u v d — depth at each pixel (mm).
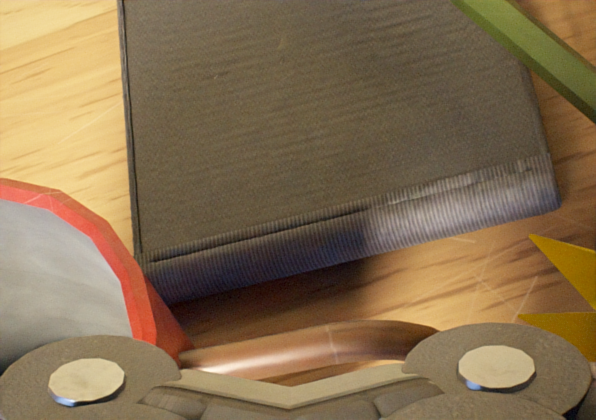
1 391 129
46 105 311
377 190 268
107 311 219
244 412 123
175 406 124
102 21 317
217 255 270
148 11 301
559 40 233
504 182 262
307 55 285
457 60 276
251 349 187
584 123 275
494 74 273
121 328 223
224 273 270
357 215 266
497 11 237
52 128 308
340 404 124
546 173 260
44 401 127
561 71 228
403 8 284
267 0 294
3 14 326
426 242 273
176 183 280
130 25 301
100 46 314
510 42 235
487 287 265
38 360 133
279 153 277
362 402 124
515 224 270
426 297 268
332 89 280
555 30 286
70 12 321
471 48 276
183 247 273
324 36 286
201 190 278
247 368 187
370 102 277
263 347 187
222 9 296
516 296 263
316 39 286
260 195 274
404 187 267
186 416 123
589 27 284
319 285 274
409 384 126
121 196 295
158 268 272
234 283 272
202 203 277
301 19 290
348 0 289
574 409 123
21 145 308
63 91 311
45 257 208
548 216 268
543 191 260
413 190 266
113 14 317
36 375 130
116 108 306
